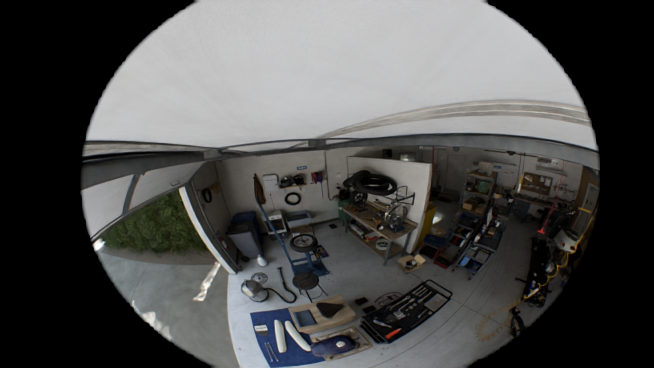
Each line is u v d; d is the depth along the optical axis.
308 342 0.580
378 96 0.141
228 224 2.452
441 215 3.701
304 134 0.499
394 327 0.521
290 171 3.196
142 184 0.337
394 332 0.455
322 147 1.668
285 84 0.096
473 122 0.202
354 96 0.143
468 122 0.211
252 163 2.766
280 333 0.655
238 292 1.279
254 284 1.273
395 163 2.334
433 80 0.082
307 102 0.156
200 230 1.379
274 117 0.208
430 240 2.120
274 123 0.255
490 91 0.064
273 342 0.473
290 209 3.397
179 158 0.330
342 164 3.747
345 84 0.109
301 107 0.174
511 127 0.149
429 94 0.116
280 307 1.175
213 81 0.056
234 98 0.099
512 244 1.453
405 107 0.179
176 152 0.304
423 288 0.933
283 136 0.492
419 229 2.094
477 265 1.314
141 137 0.067
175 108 0.064
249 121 0.203
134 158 0.100
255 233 2.445
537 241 0.864
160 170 0.497
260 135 0.387
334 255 2.532
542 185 1.472
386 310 0.738
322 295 1.506
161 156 0.219
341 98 0.149
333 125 0.349
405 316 0.627
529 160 1.888
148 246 0.985
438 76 0.072
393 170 2.409
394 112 0.215
